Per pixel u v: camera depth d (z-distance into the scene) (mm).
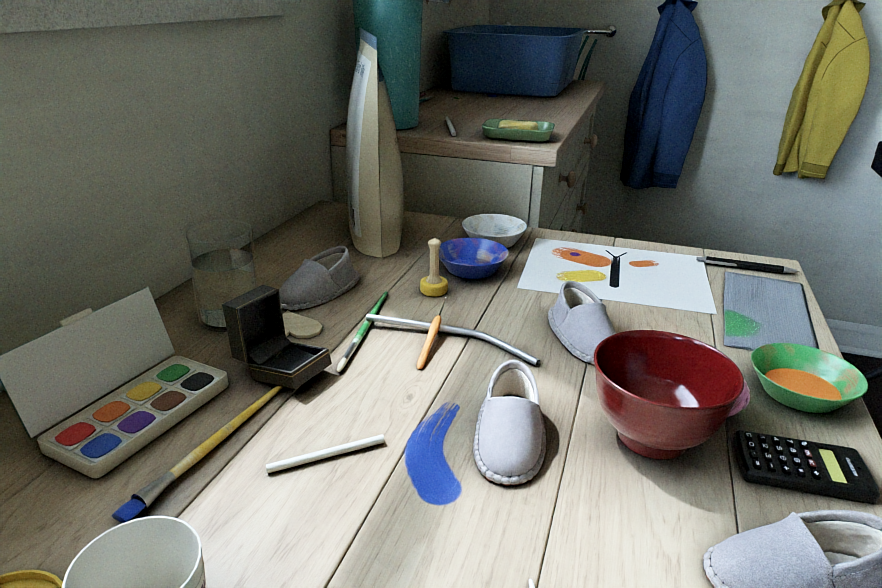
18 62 571
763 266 885
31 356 518
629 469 518
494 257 890
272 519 464
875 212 1935
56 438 521
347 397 602
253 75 907
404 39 1070
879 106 1818
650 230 2180
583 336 669
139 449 528
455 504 480
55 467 509
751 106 1923
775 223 2041
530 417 522
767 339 710
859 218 1956
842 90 1722
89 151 659
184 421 565
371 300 788
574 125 1213
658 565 433
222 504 476
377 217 890
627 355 576
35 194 608
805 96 1761
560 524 464
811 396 568
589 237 1000
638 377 582
